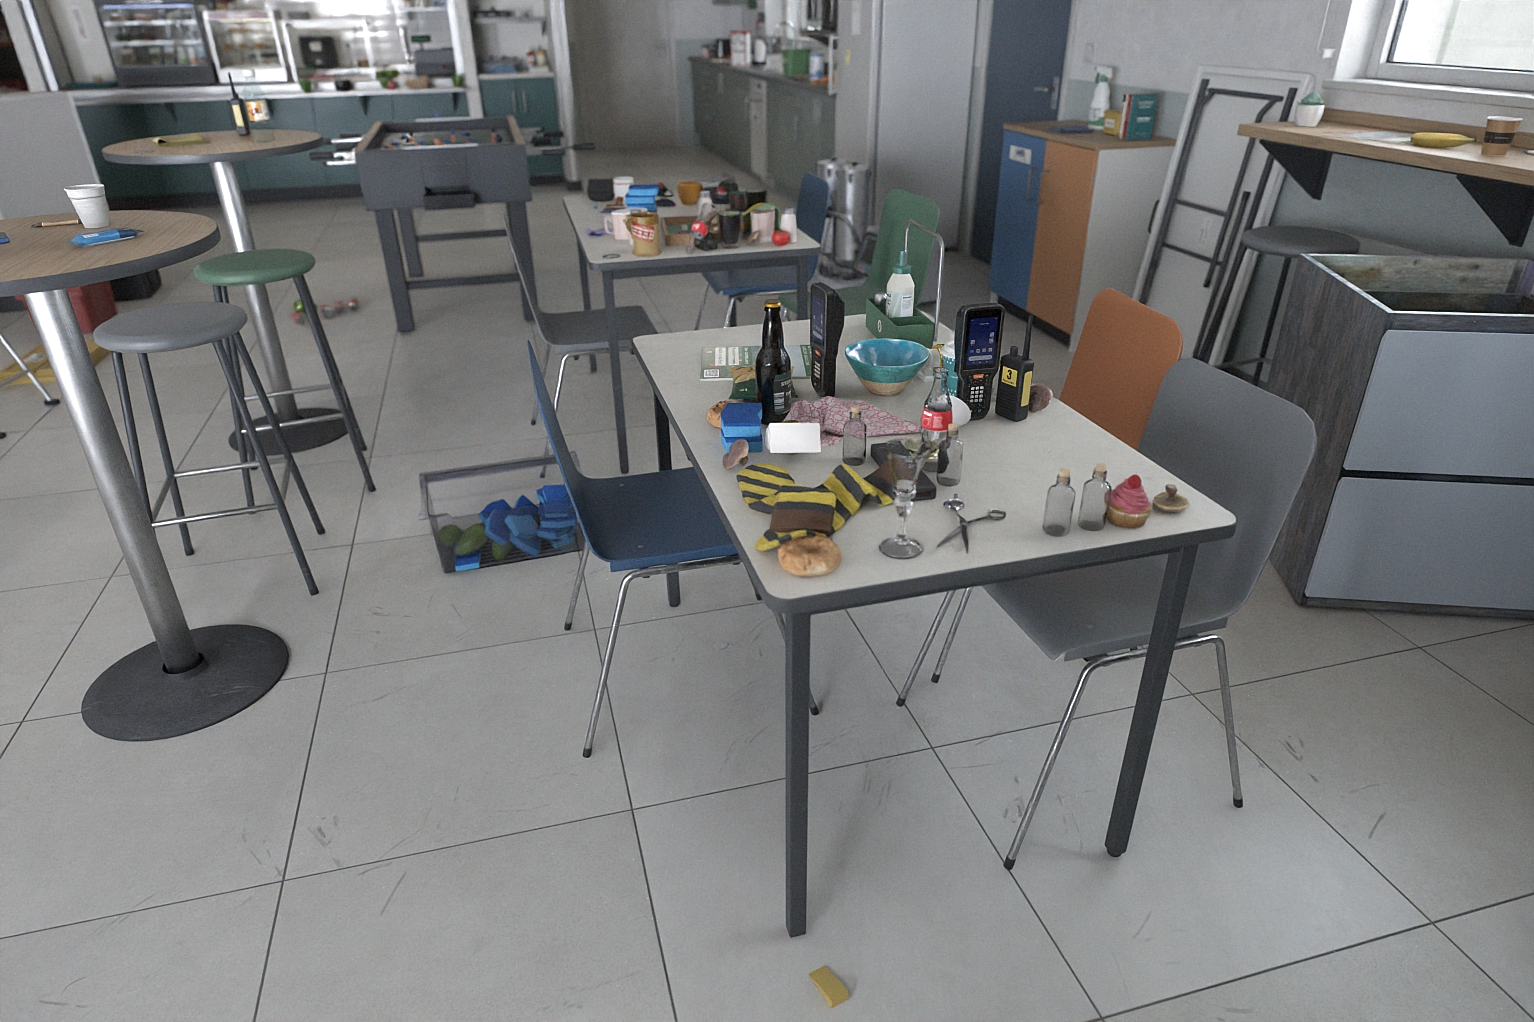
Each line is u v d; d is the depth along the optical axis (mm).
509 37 8368
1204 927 1686
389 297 5380
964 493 1545
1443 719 2159
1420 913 1705
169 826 1924
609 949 1662
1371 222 3235
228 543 2936
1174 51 4032
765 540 1401
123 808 1969
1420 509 2365
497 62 8279
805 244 3124
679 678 2325
